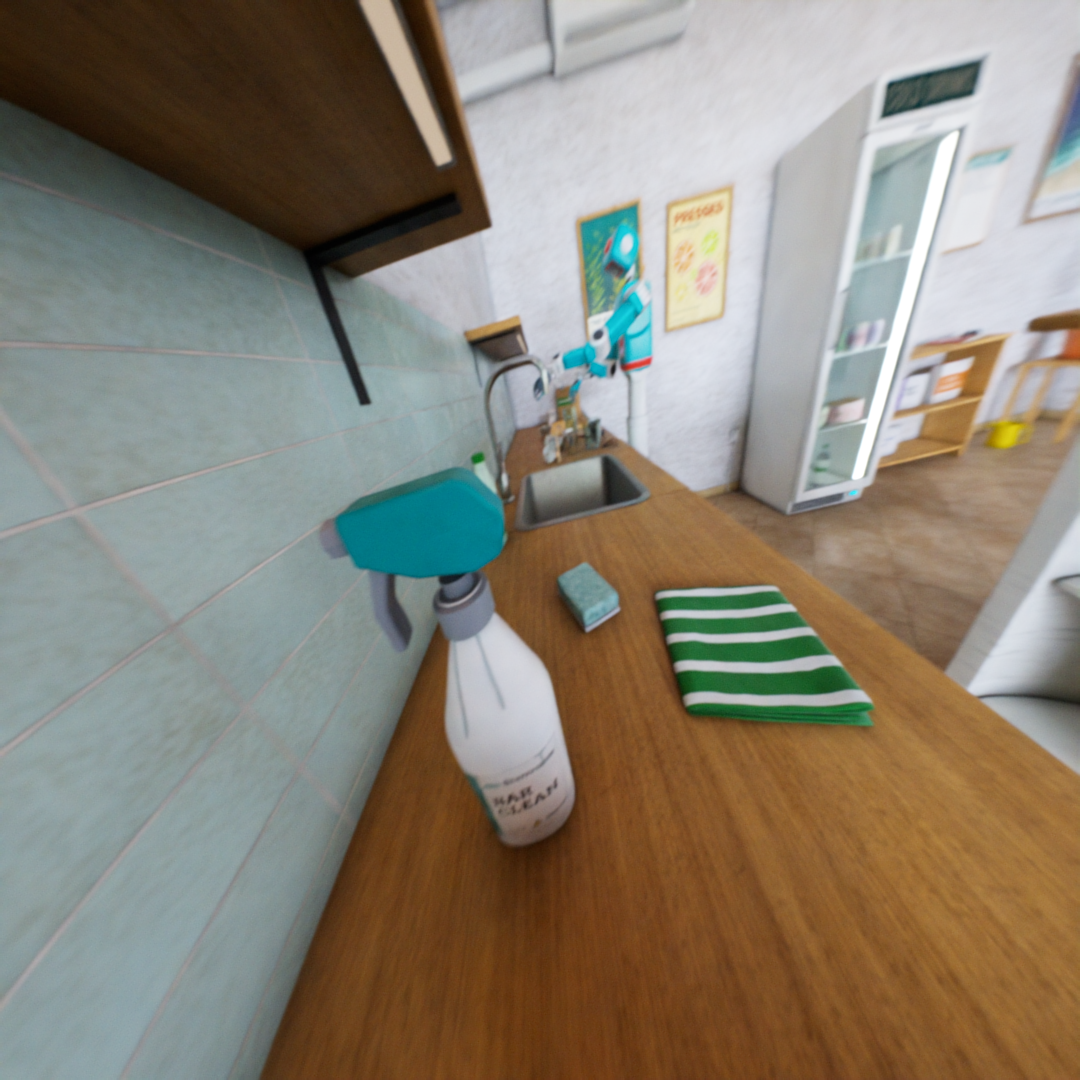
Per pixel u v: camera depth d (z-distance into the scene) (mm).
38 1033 90
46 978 95
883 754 202
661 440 2260
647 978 152
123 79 120
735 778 213
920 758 195
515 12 1364
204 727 156
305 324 274
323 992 172
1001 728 196
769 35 1408
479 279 1508
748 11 1374
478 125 1528
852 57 1438
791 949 148
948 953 135
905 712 219
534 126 1536
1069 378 2040
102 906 111
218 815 155
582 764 245
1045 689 768
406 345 494
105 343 137
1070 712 732
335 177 212
